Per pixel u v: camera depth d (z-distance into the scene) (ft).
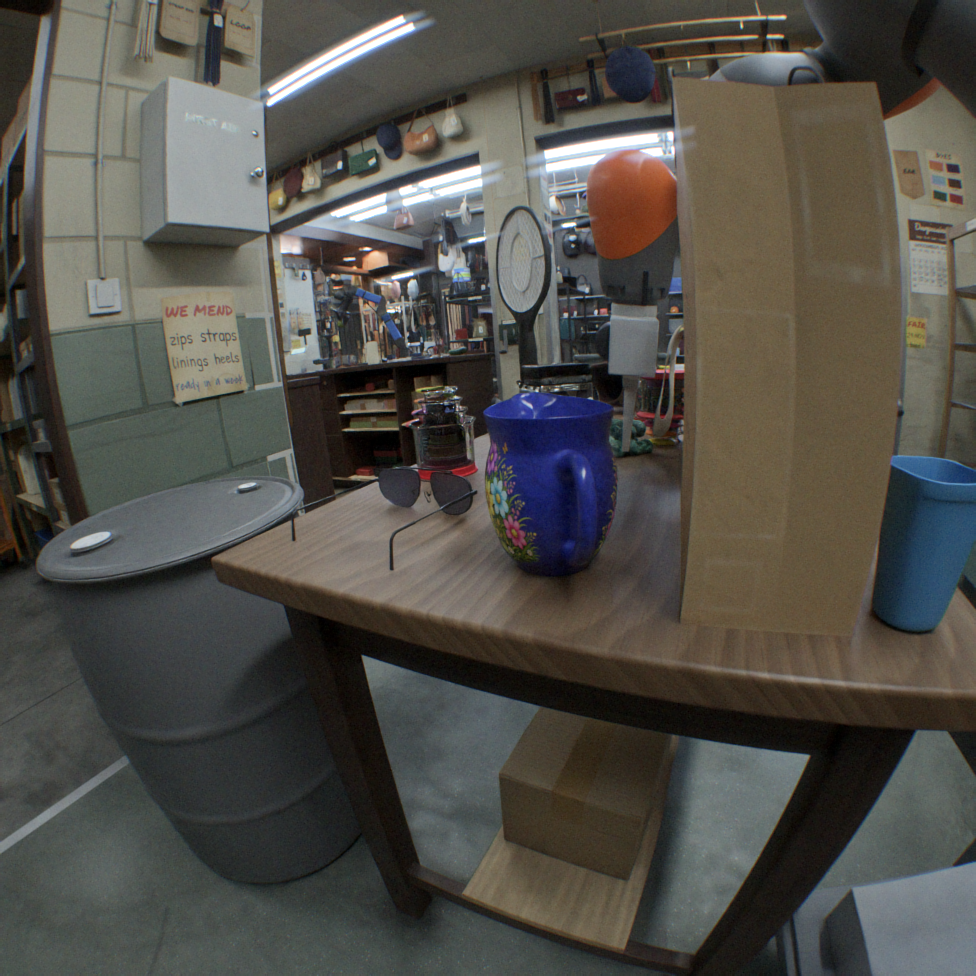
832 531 0.705
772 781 2.775
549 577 1.124
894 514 0.698
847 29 0.698
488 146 8.552
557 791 1.813
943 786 2.151
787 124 0.542
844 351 0.624
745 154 0.583
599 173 1.647
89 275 2.687
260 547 1.456
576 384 1.826
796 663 0.701
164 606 1.715
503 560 1.238
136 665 1.697
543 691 1.176
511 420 0.979
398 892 2.089
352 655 1.622
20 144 3.240
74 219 2.447
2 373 6.087
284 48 5.849
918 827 1.958
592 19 5.727
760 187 0.600
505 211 8.943
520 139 8.212
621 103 7.071
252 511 2.188
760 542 0.771
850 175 0.514
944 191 4.810
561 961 1.858
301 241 17.460
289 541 1.490
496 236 9.228
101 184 2.515
